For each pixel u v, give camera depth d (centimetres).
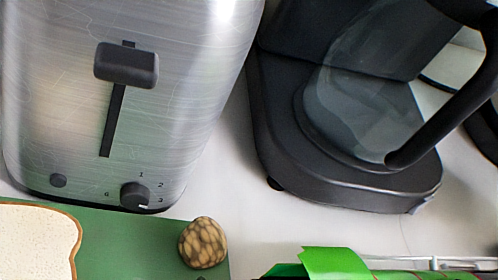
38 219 29.5
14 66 26.0
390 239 42.2
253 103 45.5
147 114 27.4
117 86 25.3
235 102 47.9
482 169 50.9
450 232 44.4
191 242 33.0
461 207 46.7
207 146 43.6
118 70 21.7
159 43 23.5
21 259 27.8
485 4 28.5
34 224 29.3
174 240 35.7
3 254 27.7
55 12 22.5
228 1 22.4
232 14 22.8
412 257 30.4
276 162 40.6
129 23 22.7
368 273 27.0
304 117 42.1
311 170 39.0
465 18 29.4
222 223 39.0
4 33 25.1
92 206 35.9
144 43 23.5
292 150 39.8
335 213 42.5
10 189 36.3
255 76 46.1
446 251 42.9
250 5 23.1
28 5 22.6
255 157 44.2
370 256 29.6
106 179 32.8
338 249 28.5
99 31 23.0
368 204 41.3
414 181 41.0
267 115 41.9
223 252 32.9
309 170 39.0
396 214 43.0
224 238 33.1
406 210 42.5
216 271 35.0
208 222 33.2
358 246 40.9
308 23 43.5
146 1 22.0
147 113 27.3
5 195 35.9
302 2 41.7
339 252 28.1
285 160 39.7
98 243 34.1
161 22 22.6
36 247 28.4
